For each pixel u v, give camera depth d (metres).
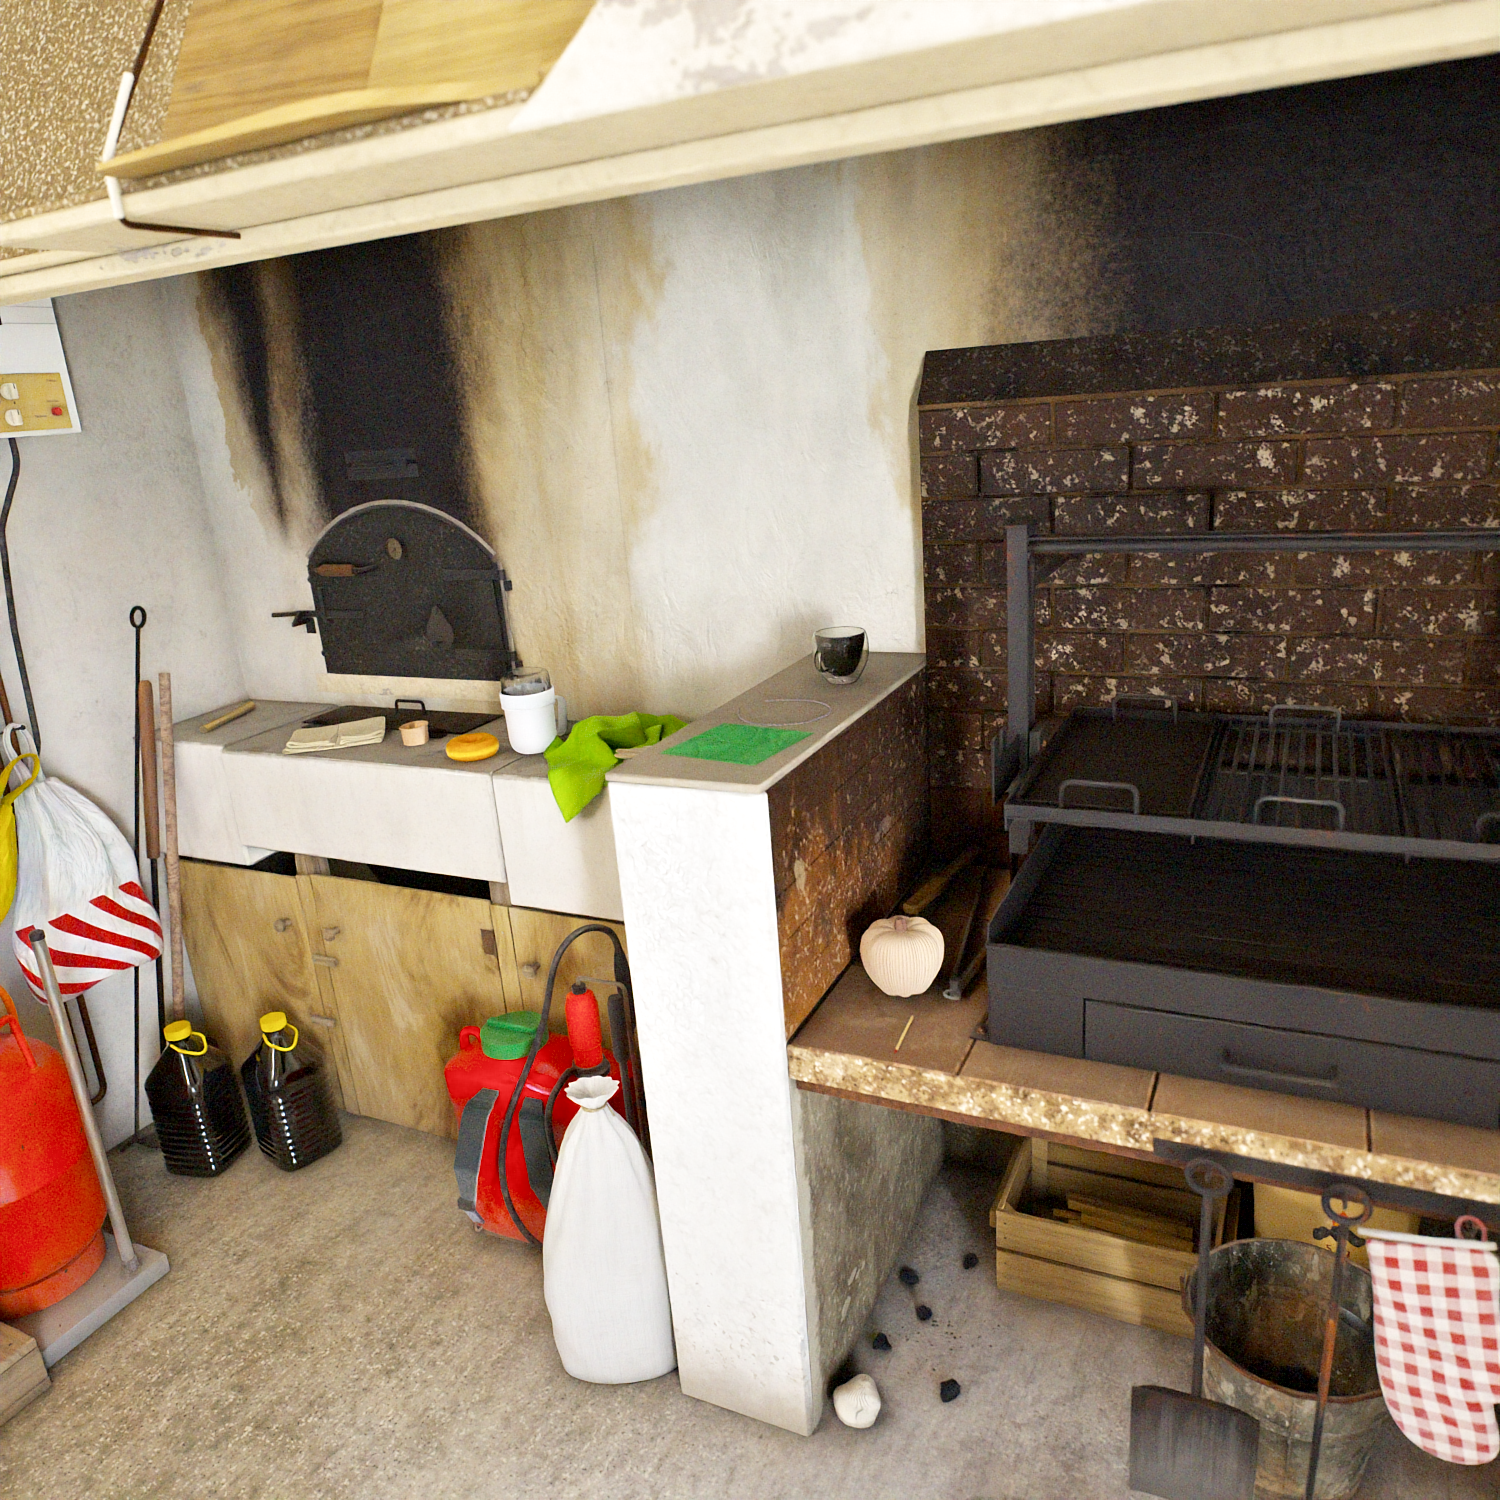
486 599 2.447
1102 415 1.760
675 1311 1.795
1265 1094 1.372
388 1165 2.485
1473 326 1.556
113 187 1.173
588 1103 1.777
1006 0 0.784
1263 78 0.871
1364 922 1.534
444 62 1.135
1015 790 1.488
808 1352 1.719
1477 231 1.539
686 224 2.017
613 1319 1.825
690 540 2.204
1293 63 0.844
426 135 1.011
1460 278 1.563
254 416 2.585
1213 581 1.763
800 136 1.013
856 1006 1.641
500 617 2.454
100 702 2.523
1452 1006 1.251
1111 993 1.425
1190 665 1.817
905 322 1.906
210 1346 2.021
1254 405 1.665
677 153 1.066
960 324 1.869
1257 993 1.344
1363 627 1.692
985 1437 1.733
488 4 1.117
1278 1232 1.876
